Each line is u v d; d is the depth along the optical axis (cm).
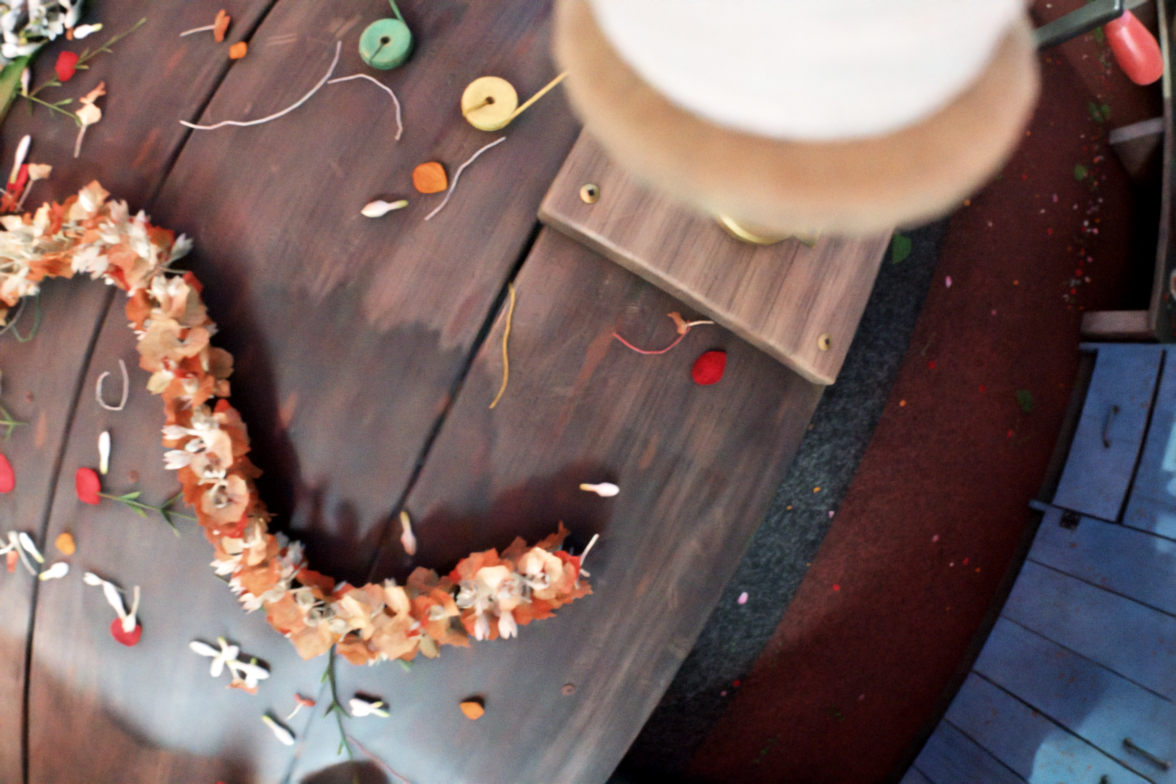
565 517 23.2
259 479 20.9
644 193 20.7
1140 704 65.6
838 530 108.3
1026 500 120.4
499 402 22.3
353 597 20.3
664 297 23.1
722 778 109.9
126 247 17.0
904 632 115.3
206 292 19.8
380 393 21.5
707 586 24.7
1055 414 120.4
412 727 22.8
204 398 17.9
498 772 23.8
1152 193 120.8
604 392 23.0
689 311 23.4
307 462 21.2
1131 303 126.6
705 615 24.8
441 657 22.7
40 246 16.4
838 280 22.5
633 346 23.1
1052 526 108.8
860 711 115.5
